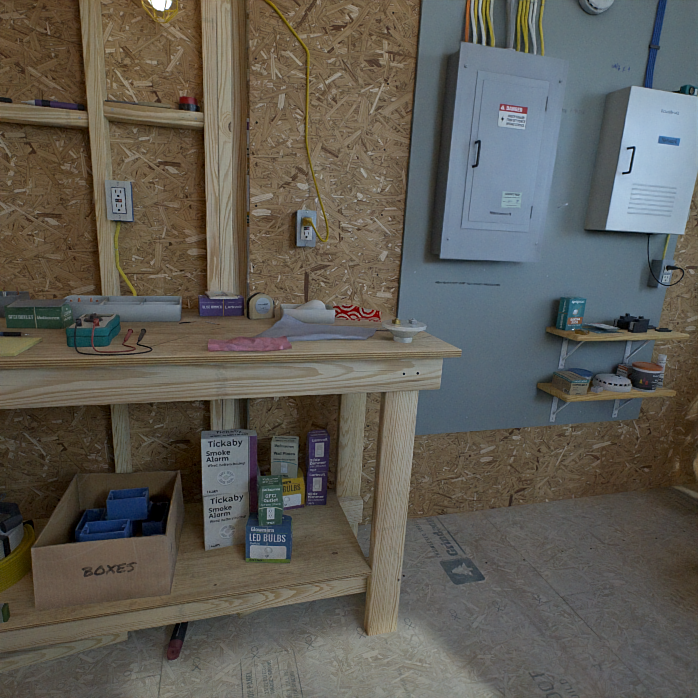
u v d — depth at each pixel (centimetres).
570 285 179.5
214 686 116.6
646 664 129.0
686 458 224.1
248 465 130.3
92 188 138.5
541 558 170.1
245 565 127.5
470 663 126.5
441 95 148.4
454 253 152.7
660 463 220.1
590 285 182.0
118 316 109.0
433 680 121.1
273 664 123.3
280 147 141.3
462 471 190.1
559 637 136.3
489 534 182.4
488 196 150.5
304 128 141.7
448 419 179.8
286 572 125.7
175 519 129.9
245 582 121.4
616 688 121.5
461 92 140.2
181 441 164.9
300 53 136.4
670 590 157.4
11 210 134.5
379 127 147.6
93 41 123.5
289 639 131.1
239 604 123.5
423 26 141.8
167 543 112.6
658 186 166.4
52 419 151.6
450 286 166.0
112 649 125.3
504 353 179.2
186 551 131.8
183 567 125.6
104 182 132.2
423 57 144.1
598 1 149.9
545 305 178.7
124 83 134.2
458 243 152.1
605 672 125.9
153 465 164.3
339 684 118.8
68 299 129.7
